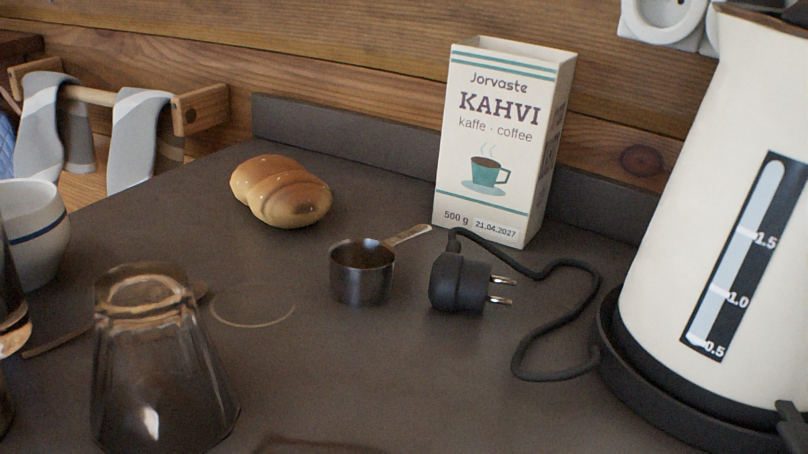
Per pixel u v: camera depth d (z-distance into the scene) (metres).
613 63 0.505
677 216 0.350
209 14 0.686
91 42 0.810
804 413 0.355
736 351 0.341
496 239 0.554
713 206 0.324
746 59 0.294
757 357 0.337
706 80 0.474
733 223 0.316
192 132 0.714
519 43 0.497
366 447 0.364
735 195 0.311
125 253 0.517
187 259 0.512
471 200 0.544
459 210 0.555
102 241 0.533
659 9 0.442
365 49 0.618
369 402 0.392
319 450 0.361
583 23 0.499
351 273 0.449
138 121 0.711
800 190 0.286
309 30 0.636
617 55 0.500
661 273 0.366
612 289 0.459
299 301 0.471
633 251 0.566
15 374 0.398
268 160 0.561
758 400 0.351
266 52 0.689
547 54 0.492
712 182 0.322
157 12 0.721
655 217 0.381
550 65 0.445
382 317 0.460
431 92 0.614
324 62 0.659
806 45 0.264
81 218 0.566
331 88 0.664
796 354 0.329
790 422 0.333
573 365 0.431
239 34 0.685
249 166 0.559
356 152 0.677
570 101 0.548
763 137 0.290
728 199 0.315
